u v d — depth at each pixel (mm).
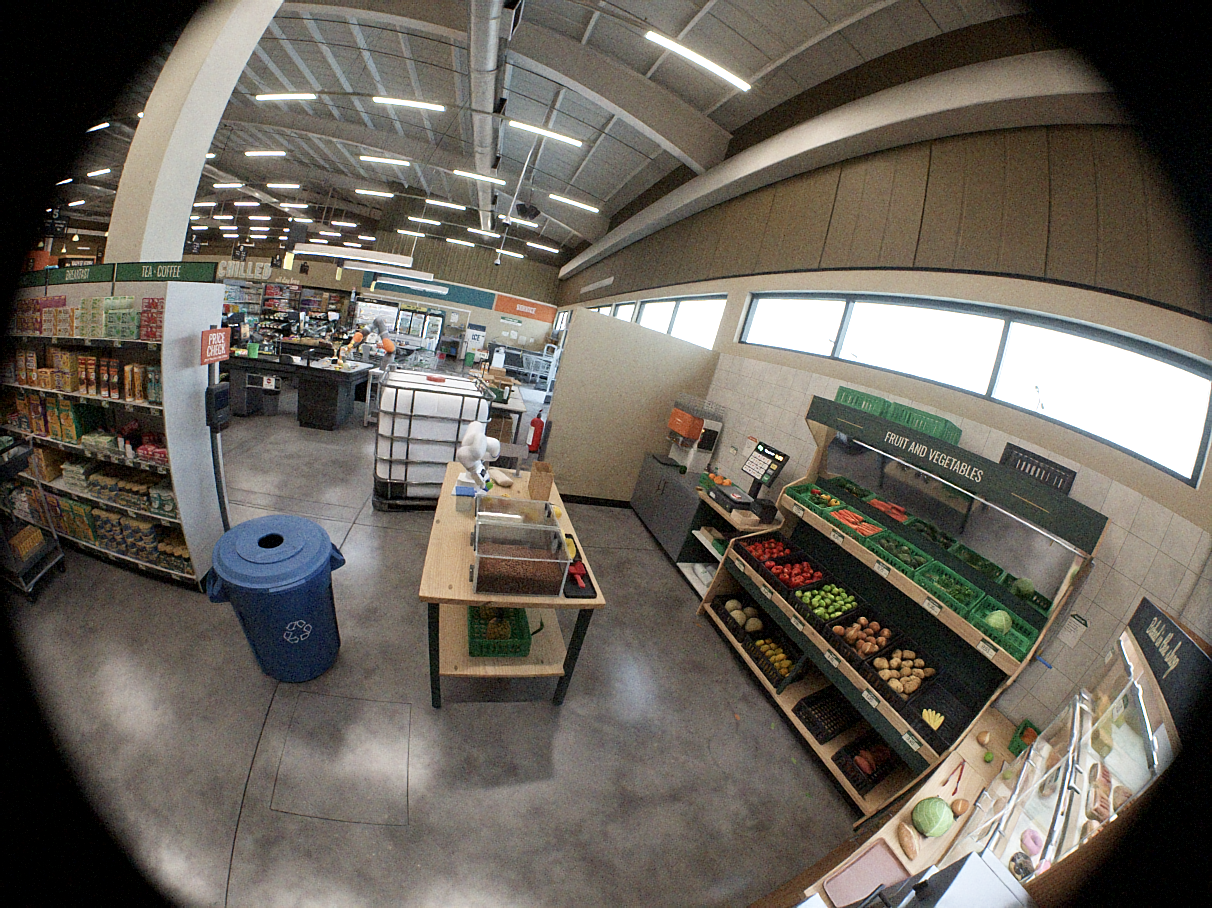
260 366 3383
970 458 1348
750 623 2526
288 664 1178
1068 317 1008
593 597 1480
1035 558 1130
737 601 2726
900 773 1382
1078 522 811
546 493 2230
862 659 1529
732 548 2667
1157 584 501
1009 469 1152
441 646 1539
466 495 1789
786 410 3147
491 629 1607
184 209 1029
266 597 1020
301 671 1236
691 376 4183
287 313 5207
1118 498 777
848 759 1419
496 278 13976
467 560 1471
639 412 4149
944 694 1319
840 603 1995
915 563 1722
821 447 2608
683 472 3809
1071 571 927
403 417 2743
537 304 14956
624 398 4023
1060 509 898
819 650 1795
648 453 4287
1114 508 794
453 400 2939
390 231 11616
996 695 1076
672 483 3717
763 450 3072
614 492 4457
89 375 679
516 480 2415
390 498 3005
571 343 3595
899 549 1891
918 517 1865
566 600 1427
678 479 3621
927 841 549
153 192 700
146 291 900
